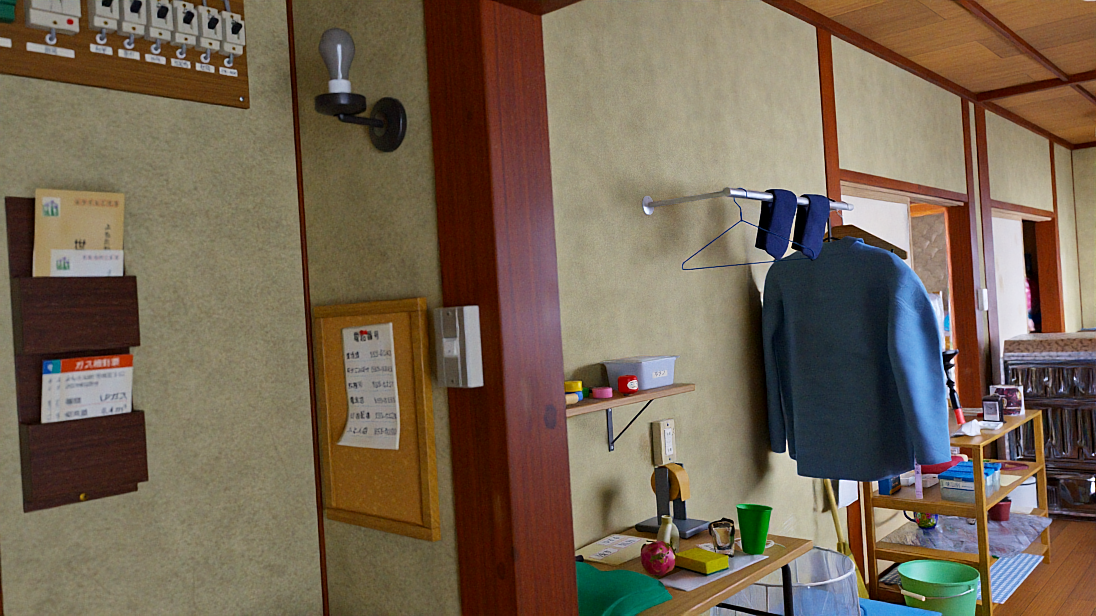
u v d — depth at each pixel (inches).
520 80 50.29
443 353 49.81
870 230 147.56
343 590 60.42
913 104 163.34
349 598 59.94
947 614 116.39
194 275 55.83
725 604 83.24
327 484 59.86
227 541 56.63
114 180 52.34
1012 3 130.99
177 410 54.56
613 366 84.02
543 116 51.67
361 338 56.82
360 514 57.33
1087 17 140.43
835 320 104.59
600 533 86.00
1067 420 174.67
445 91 50.46
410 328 53.28
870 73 147.41
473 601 50.56
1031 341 179.91
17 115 48.54
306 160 61.47
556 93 84.21
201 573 55.21
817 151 129.50
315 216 60.97
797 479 119.19
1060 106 211.99
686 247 100.62
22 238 48.14
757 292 113.13
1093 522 173.42
